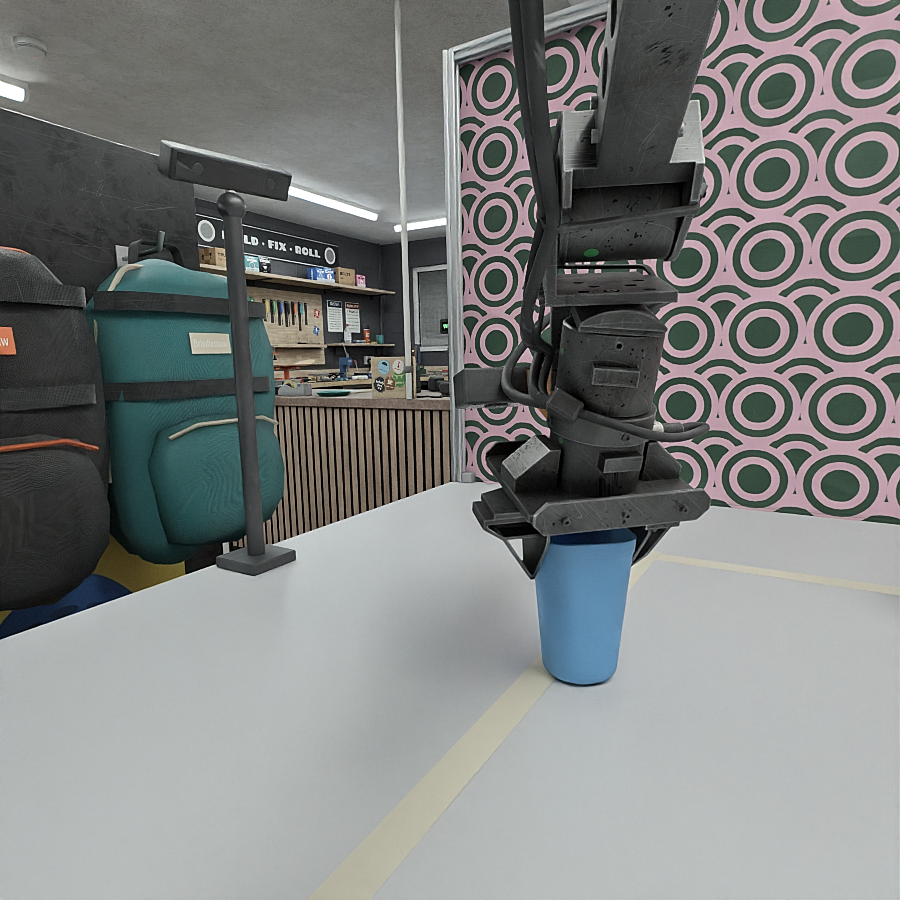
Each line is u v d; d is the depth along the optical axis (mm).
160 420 840
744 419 818
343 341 5771
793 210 755
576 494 358
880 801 289
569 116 280
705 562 624
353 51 2463
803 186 746
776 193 762
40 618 897
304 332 5612
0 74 2581
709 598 533
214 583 596
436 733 350
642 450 357
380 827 280
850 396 750
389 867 258
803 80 731
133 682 413
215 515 886
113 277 848
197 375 884
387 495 2418
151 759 332
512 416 1003
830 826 275
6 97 2810
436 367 6452
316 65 2572
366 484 2474
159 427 839
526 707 373
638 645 450
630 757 325
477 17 2237
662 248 306
